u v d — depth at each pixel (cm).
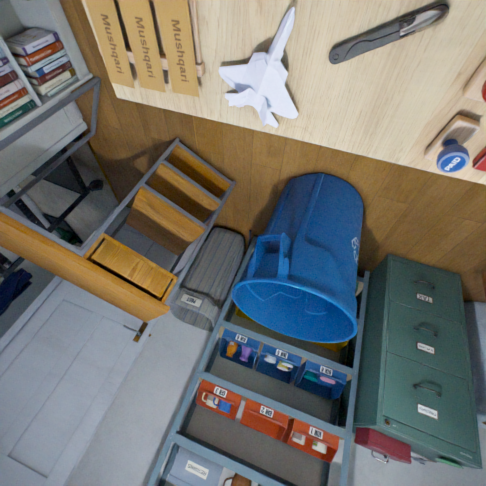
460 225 149.9
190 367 201.0
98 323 199.4
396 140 39.1
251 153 162.5
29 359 185.0
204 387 162.8
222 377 197.7
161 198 152.3
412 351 149.7
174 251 194.6
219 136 160.9
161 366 200.9
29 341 191.5
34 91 138.0
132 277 129.8
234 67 38.0
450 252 167.3
